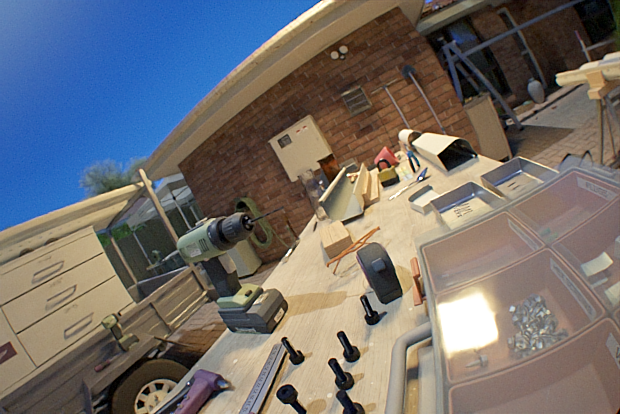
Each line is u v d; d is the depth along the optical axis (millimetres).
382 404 143
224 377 294
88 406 674
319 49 2324
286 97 2741
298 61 2423
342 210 795
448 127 1959
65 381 730
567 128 1093
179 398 250
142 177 1728
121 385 833
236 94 2493
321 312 352
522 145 1706
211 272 421
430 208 441
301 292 455
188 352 1993
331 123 2588
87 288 1086
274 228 3380
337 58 2317
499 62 2482
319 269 512
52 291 910
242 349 353
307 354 271
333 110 2538
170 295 1528
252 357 319
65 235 1607
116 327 1028
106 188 24131
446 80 1814
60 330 849
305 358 265
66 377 747
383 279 279
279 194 3181
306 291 448
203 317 2732
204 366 344
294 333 333
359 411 143
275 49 2111
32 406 506
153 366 1014
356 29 2094
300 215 3126
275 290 417
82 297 1038
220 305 423
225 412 219
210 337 2133
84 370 851
